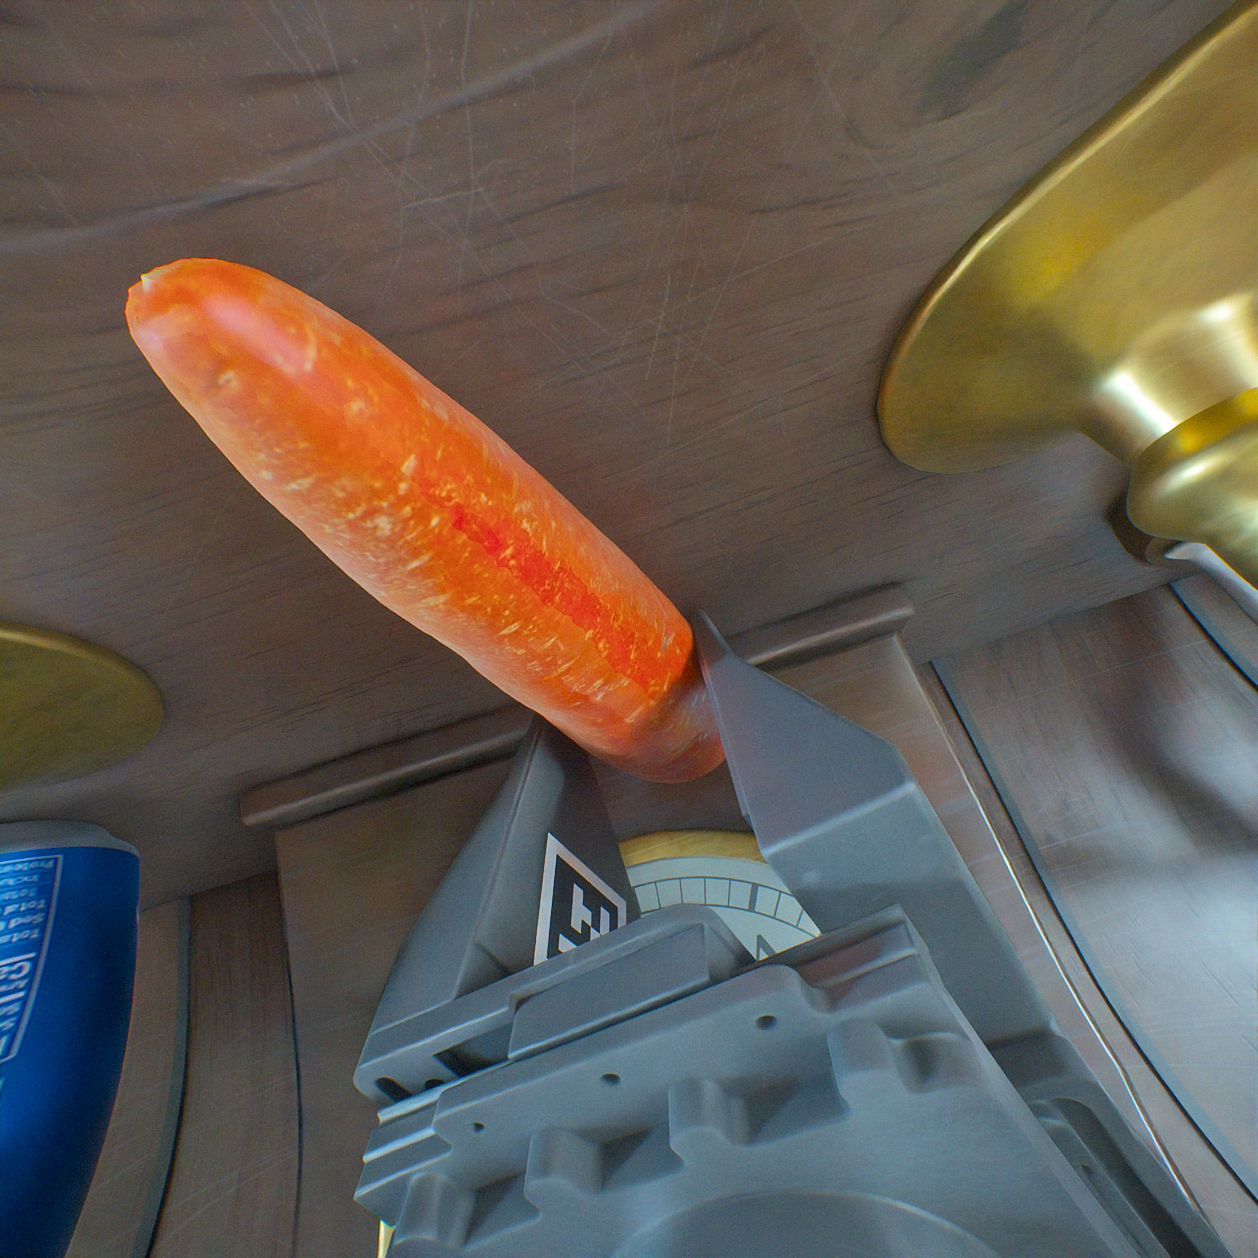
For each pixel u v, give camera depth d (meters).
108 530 0.102
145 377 0.082
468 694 0.193
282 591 0.127
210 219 0.069
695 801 0.197
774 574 0.181
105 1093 0.175
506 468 0.090
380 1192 0.090
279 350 0.064
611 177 0.077
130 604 0.118
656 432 0.118
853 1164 0.075
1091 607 0.305
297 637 0.143
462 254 0.080
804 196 0.086
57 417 0.084
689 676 0.142
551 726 0.159
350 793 0.202
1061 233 0.096
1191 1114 0.235
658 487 0.132
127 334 0.077
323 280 0.078
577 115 0.070
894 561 0.196
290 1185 0.253
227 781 0.198
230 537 0.111
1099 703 0.289
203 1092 0.268
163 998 0.283
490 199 0.076
